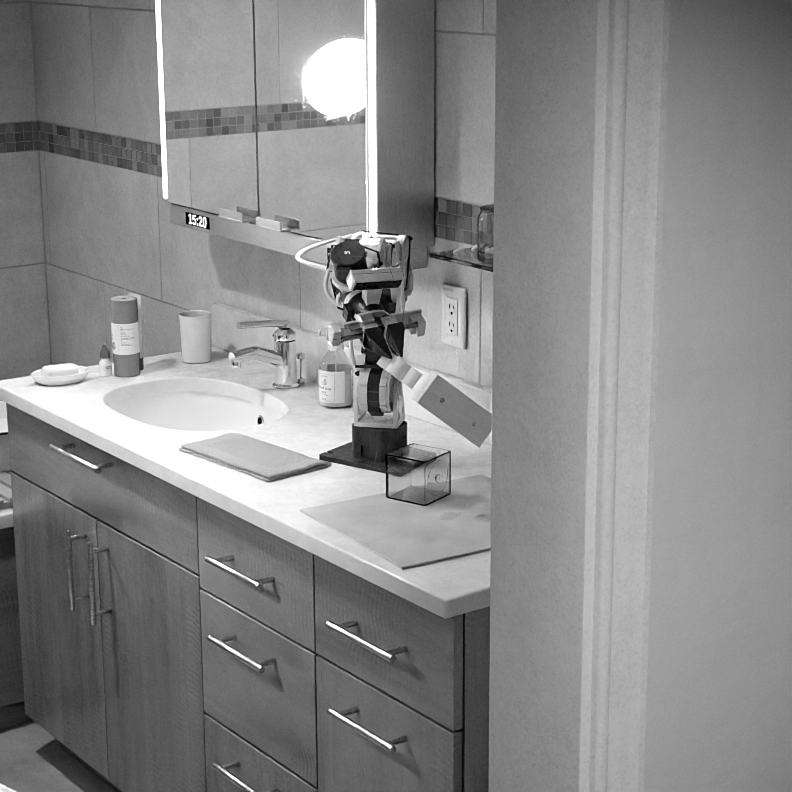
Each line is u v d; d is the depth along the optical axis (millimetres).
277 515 2835
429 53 3193
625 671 1594
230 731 3117
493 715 1695
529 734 1654
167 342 4210
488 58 3087
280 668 2936
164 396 3718
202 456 3140
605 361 1505
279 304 3774
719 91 1531
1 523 3881
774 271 1622
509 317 1581
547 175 1510
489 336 3206
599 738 1595
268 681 2976
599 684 1581
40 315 4717
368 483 2996
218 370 3770
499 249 1577
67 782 3789
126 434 3294
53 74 4479
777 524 1699
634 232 1490
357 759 2783
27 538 3718
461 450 3183
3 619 3953
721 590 1669
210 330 3830
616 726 1604
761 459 1665
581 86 1458
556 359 1538
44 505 3619
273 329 3764
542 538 1592
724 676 1698
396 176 3205
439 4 3174
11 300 4658
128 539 3327
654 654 1631
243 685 3049
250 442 3202
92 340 4538
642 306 1510
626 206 1480
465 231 3215
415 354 3401
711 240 1564
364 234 3084
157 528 3222
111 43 4202
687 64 1502
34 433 3603
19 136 4578
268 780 3030
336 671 2793
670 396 1573
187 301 4100
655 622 1623
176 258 4110
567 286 1511
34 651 3782
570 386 1528
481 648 2554
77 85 4380
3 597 3941
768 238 1608
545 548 1591
